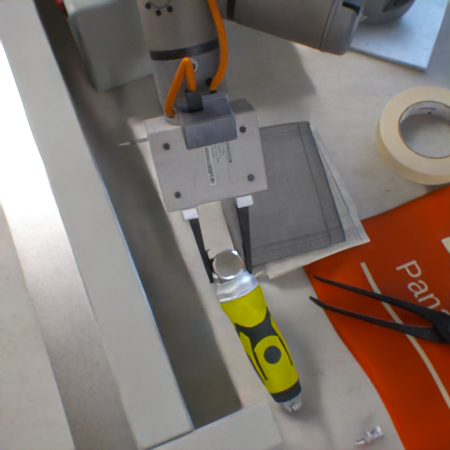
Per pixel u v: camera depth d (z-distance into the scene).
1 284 0.737
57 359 0.702
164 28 0.532
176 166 0.583
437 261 0.745
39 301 0.727
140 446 0.557
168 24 0.530
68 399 0.686
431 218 0.765
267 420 0.564
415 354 0.704
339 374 0.698
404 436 0.672
